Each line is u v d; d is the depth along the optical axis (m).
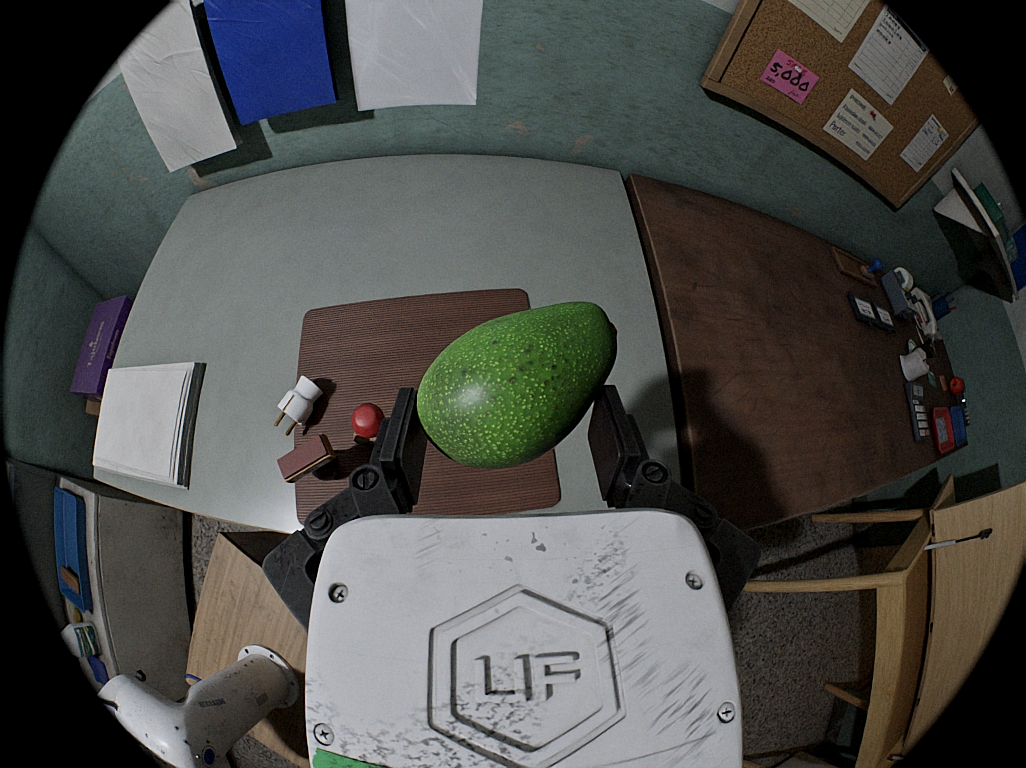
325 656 0.053
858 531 1.194
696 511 0.105
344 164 0.498
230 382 0.355
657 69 0.363
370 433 0.302
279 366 0.373
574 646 0.060
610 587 0.070
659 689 0.051
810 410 0.462
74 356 0.489
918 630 0.429
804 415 0.457
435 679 0.053
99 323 0.535
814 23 0.181
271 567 0.084
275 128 0.397
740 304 0.504
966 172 0.234
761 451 0.424
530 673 0.055
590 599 0.067
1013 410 0.370
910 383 0.523
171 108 0.224
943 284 0.653
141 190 0.366
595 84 0.404
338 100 0.386
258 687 0.278
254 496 0.320
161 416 0.299
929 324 0.642
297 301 0.404
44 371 0.335
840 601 1.098
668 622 0.063
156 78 0.155
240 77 0.247
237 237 0.425
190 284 0.387
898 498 0.979
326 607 0.062
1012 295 0.334
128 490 0.272
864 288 0.629
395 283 0.430
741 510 0.393
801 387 0.473
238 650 0.353
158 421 0.296
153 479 0.275
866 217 0.539
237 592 0.393
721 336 0.475
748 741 0.829
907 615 0.448
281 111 0.335
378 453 0.122
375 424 0.302
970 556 0.307
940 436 0.524
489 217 0.485
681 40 0.304
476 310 0.428
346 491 0.108
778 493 0.408
